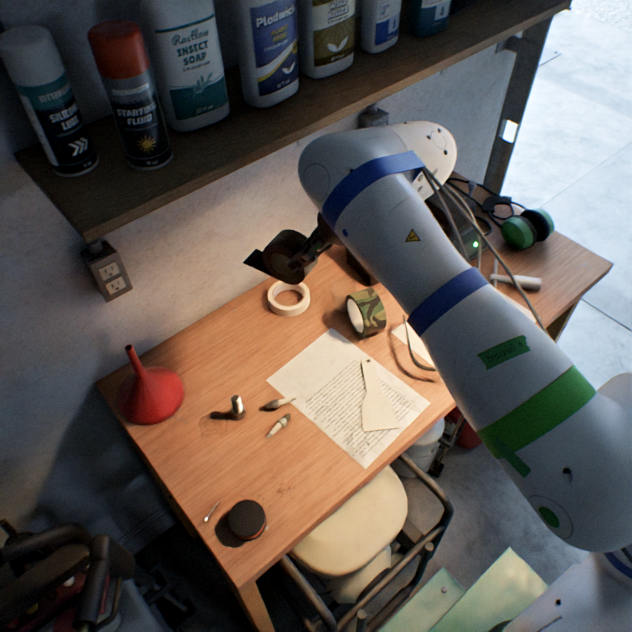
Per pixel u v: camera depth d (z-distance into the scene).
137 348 1.252
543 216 1.430
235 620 1.682
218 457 1.102
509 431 0.532
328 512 1.038
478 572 1.756
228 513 1.030
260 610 1.260
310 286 1.395
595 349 2.304
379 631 1.645
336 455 1.100
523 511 1.877
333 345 1.274
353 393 1.190
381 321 1.234
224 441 1.124
